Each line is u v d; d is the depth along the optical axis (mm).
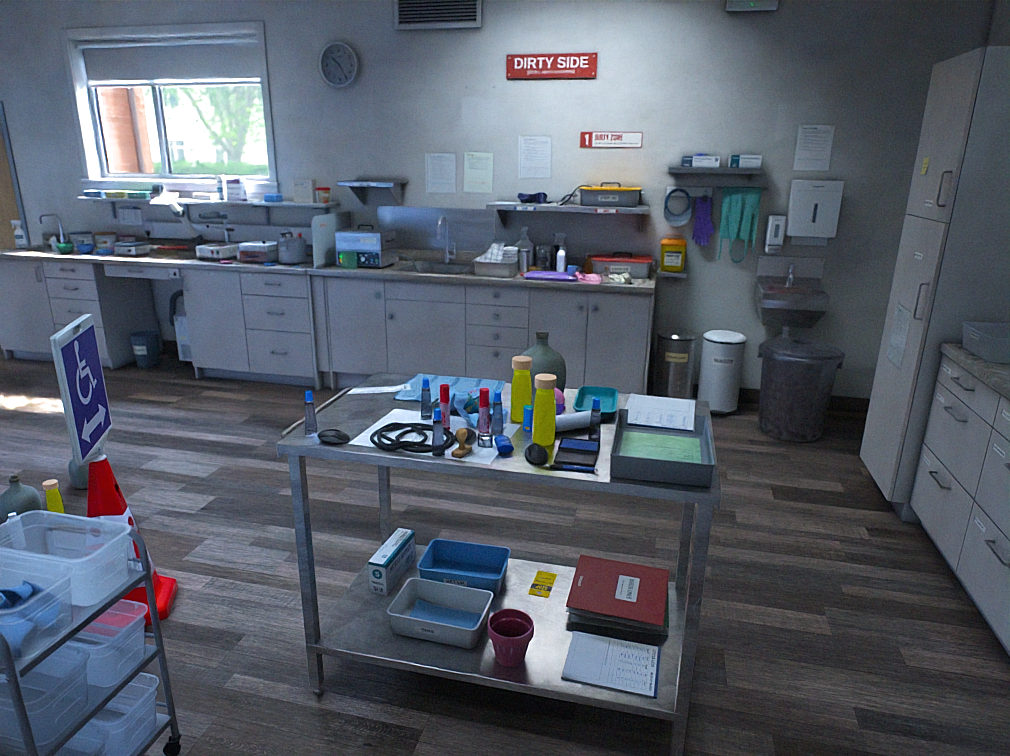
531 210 4916
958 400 2849
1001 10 3833
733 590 2777
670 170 4472
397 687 2247
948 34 4022
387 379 2469
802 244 4492
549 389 1857
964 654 2427
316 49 4938
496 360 4703
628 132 4600
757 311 4753
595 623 2258
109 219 5785
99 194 5484
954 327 3017
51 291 5389
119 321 5529
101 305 5338
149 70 5395
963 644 2478
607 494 3563
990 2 3929
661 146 4582
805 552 3054
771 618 2609
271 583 2785
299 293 4869
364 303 4812
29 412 4584
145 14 5166
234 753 1989
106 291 5373
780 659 2394
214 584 2773
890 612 2651
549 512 3374
